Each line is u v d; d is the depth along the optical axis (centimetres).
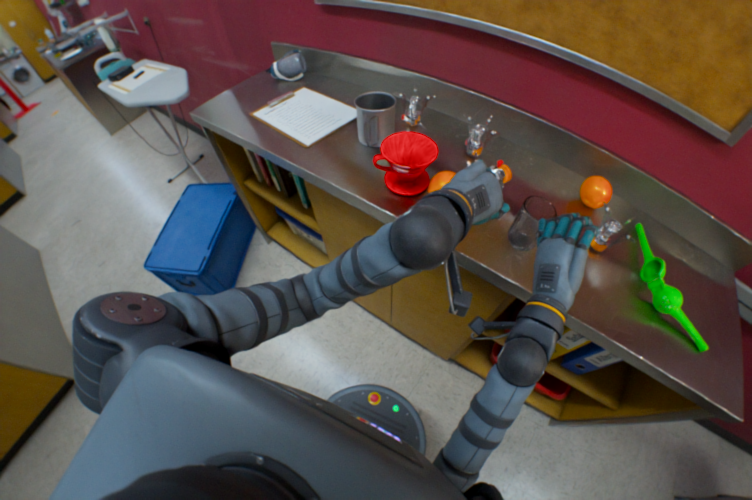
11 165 190.2
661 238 57.6
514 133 71.2
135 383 11.3
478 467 31.5
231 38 105.5
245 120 77.2
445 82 71.7
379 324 138.3
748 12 24.0
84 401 14.0
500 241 54.9
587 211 60.7
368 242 30.2
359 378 123.9
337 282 34.4
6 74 321.8
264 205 139.8
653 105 45.9
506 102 67.2
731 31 27.3
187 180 191.5
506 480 99.8
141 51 170.6
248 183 119.5
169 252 119.5
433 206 28.7
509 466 103.0
